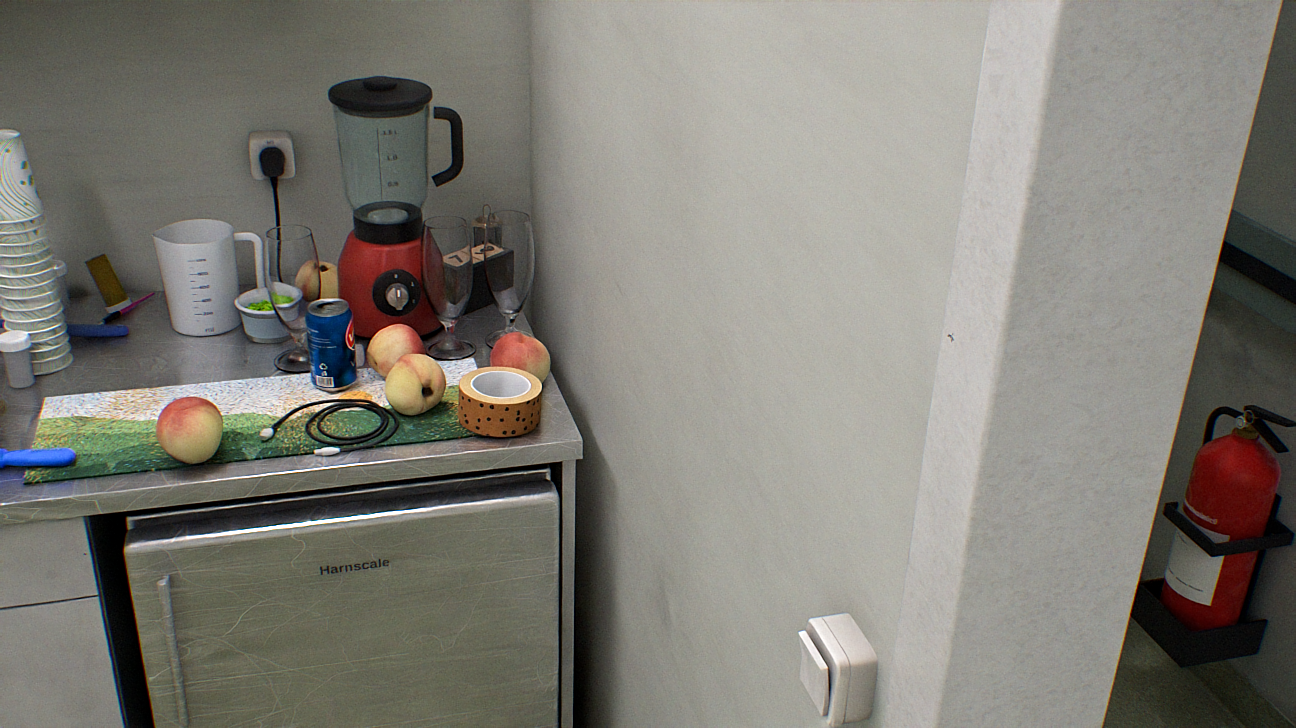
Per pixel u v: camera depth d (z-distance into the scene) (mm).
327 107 2074
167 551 1607
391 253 1922
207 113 2026
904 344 916
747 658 1324
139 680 1959
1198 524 2465
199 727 1737
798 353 1111
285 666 1732
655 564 1649
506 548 1749
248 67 2013
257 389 1822
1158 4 697
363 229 1926
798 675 1185
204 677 1704
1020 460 814
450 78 2109
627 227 1624
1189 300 795
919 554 897
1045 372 788
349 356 1806
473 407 1719
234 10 1971
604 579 1951
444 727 1856
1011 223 744
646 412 1620
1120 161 735
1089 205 743
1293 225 2389
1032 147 717
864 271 968
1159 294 786
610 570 1905
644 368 1609
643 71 1489
